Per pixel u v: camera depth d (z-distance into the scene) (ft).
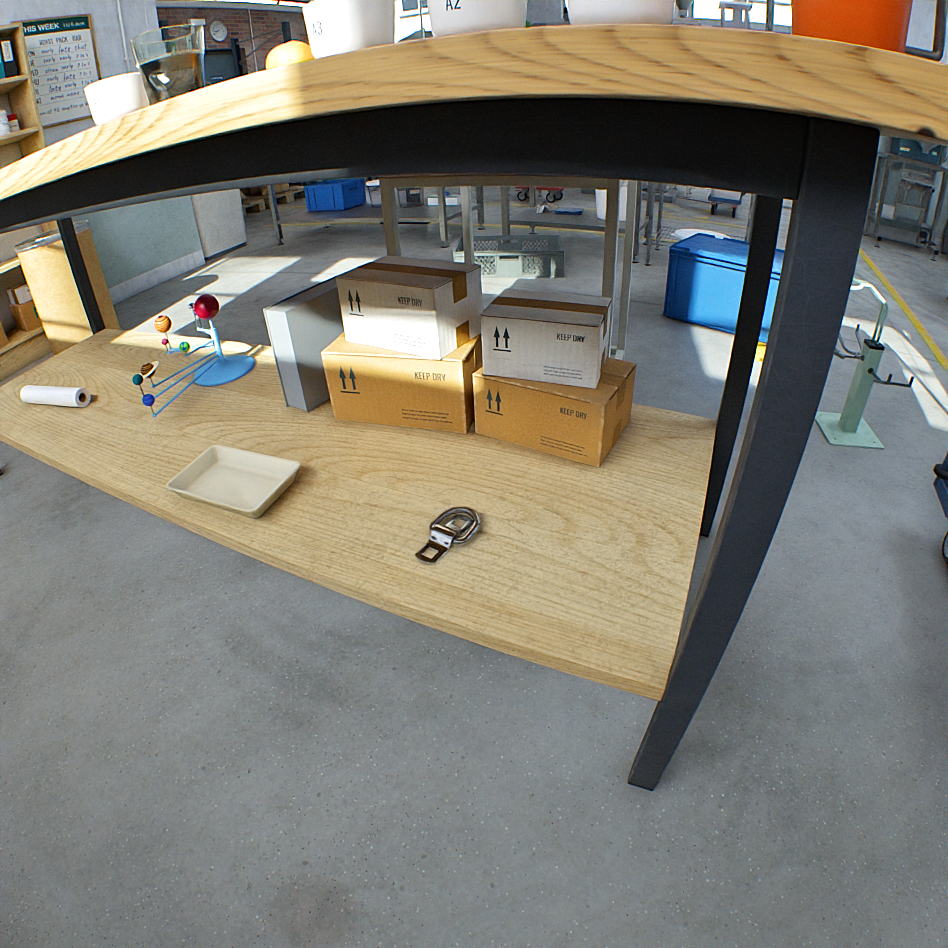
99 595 3.788
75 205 1.931
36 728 2.817
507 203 10.518
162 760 2.726
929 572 3.463
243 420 3.912
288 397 3.965
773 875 2.067
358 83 1.002
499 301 3.215
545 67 0.850
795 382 1.164
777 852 2.155
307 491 3.171
